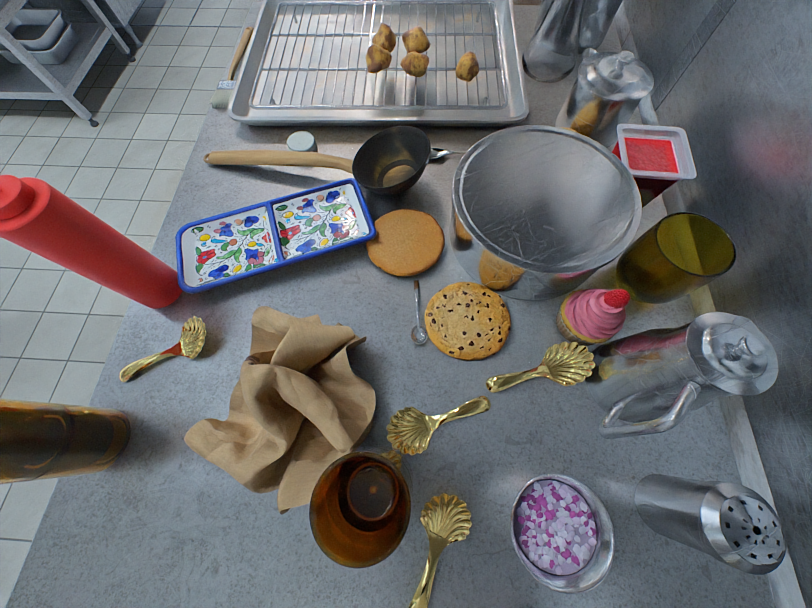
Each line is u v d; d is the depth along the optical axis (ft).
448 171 1.503
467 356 1.152
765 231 1.034
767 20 1.061
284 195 1.468
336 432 0.831
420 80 1.729
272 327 1.080
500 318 1.188
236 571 0.958
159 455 1.078
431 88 1.705
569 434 1.080
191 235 1.346
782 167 0.993
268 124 1.600
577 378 1.107
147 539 0.992
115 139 5.491
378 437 1.087
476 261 1.172
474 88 1.699
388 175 1.485
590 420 1.095
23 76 5.227
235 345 1.213
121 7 5.863
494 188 1.145
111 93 5.919
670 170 1.227
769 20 1.054
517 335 1.208
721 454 1.050
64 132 5.573
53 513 1.022
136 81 6.029
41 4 5.718
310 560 0.965
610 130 1.432
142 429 1.109
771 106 1.035
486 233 1.077
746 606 0.908
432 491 1.026
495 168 1.178
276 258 1.275
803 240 0.928
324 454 0.959
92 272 0.996
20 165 5.312
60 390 3.953
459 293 1.227
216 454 0.912
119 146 5.430
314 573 0.953
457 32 1.875
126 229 4.809
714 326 0.764
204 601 0.934
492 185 1.150
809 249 0.912
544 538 0.910
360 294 1.281
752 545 0.716
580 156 1.192
